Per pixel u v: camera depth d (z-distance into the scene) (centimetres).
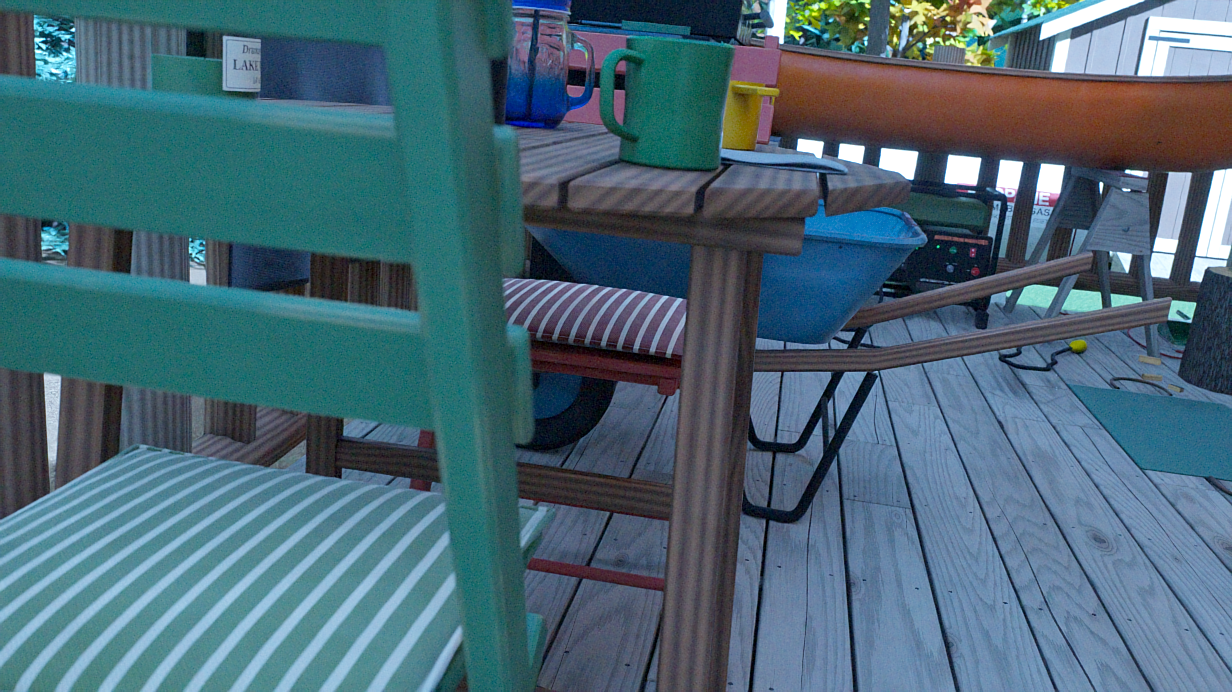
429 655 59.7
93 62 130.0
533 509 82.2
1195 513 232.8
